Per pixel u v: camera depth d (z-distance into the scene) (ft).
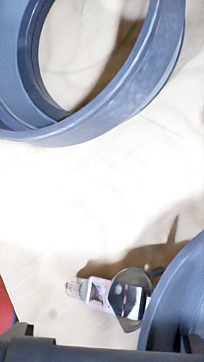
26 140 0.901
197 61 0.968
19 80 1.082
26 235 1.072
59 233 1.043
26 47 1.084
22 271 1.067
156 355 0.445
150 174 0.980
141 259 0.969
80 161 1.042
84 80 1.059
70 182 1.045
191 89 0.967
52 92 1.086
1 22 1.080
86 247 1.016
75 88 1.065
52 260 1.042
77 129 0.888
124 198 0.996
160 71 0.885
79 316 1.006
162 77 0.941
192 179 0.948
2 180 1.111
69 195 1.043
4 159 1.115
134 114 0.980
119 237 0.991
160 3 0.835
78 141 0.930
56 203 1.053
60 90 1.078
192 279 0.813
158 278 0.952
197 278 0.821
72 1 1.091
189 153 0.955
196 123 0.956
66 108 1.068
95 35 1.060
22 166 1.095
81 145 1.045
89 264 1.009
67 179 1.049
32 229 1.068
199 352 0.749
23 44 1.086
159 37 0.854
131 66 0.836
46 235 1.054
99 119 0.883
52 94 1.085
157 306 0.778
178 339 0.837
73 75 1.070
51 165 1.067
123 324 0.918
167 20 0.859
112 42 1.043
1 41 1.081
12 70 1.082
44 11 1.102
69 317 1.014
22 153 1.098
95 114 0.862
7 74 1.074
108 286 0.941
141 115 1.001
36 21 1.098
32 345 0.434
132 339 0.959
